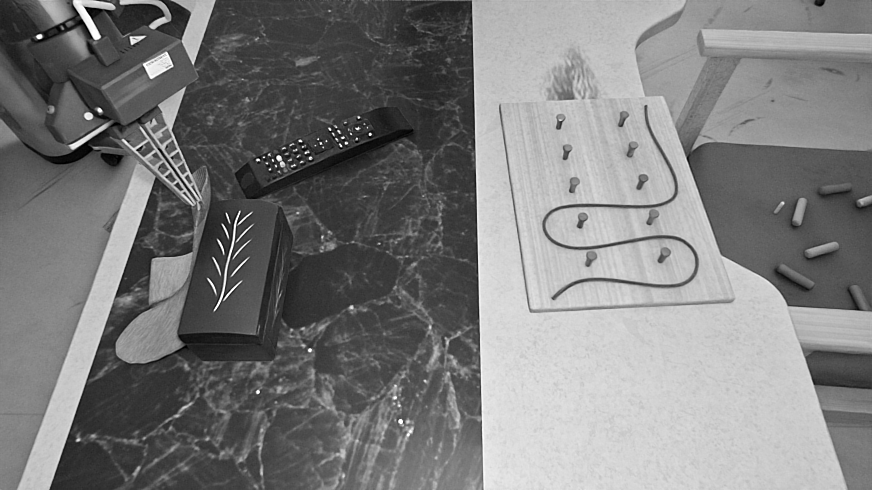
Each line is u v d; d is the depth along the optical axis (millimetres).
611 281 631
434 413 571
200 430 563
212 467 545
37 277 1562
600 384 586
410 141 754
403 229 683
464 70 822
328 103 790
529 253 652
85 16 375
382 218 691
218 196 709
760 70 1962
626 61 832
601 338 612
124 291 642
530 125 753
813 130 1820
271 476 541
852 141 1796
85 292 1537
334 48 848
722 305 631
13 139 1818
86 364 600
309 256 664
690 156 1192
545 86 806
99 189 1714
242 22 879
